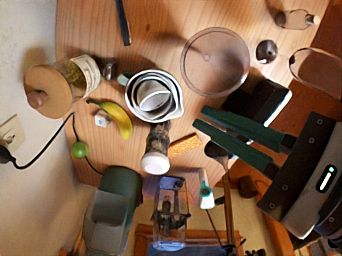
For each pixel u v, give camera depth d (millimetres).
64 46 265
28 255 229
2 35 127
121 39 266
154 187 583
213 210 1712
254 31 250
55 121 354
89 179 569
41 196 320
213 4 225
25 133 243
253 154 111
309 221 59
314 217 59
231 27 249
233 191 2050
